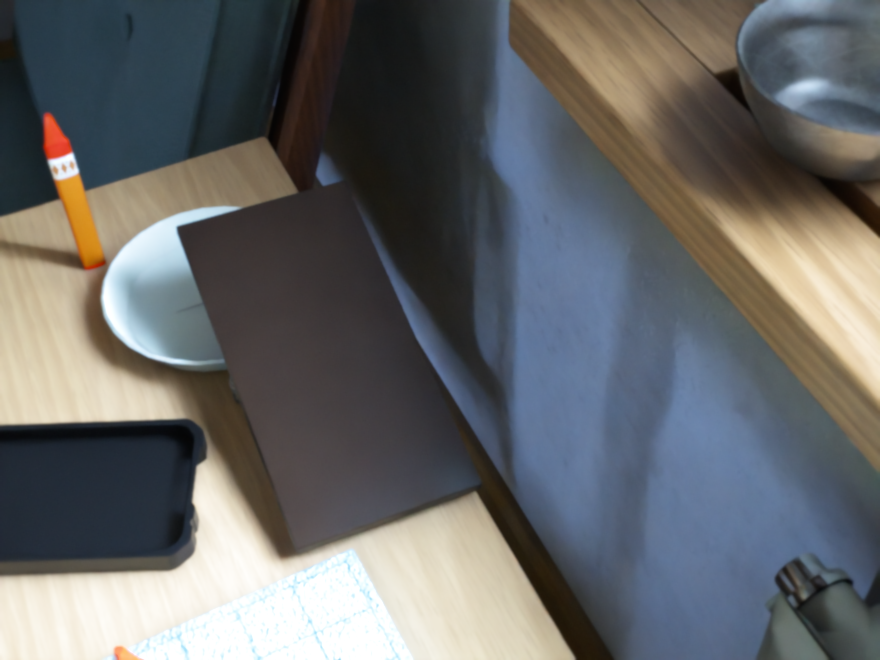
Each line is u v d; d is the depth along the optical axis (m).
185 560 0.549
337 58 0.900
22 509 0.569
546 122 0.937
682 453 0.913
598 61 0.521
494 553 0.550
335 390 0.577
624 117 0.497
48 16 1.177
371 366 0.585
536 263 1.054
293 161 0.948
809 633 0.565
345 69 1.393
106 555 0.540
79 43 1.098
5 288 0.665
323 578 0.528
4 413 0.609
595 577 1.189
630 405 0.971
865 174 0.448
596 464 1.084
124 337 0.615
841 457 0.715
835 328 0.420
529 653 0.518
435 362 1.460
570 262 0.986
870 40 0.485
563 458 1.158
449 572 0.545
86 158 1.112
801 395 0.733
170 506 0.568
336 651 0.506
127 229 0.693
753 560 0.864
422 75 1.161
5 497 0.573
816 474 0.747
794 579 0.614
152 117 0.957
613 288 0.927
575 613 1.254
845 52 0.489
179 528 0.560
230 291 0.595
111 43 1.055
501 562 0.547
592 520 1.142
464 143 1.118
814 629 0.579
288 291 0.599
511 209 1.066
